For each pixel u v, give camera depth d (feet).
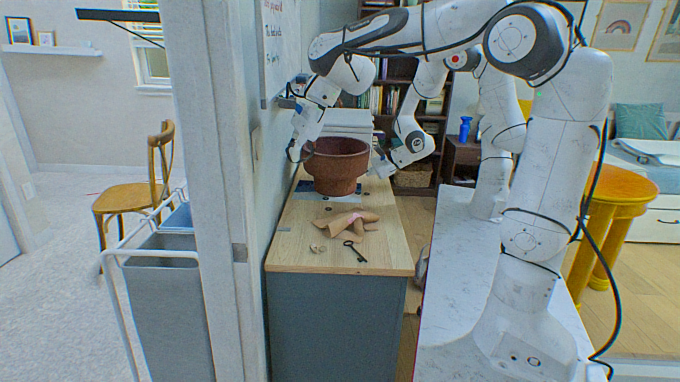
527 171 2.045
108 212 6.779
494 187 4.283
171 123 7.369
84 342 5.724
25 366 5.314
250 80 2.952
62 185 11.157
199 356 4.266
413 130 4.662
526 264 2.281
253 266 3.123
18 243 7.743
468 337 2.692
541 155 1.972
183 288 3.865
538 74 1.827
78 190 10.861
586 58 1.771
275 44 3.743
